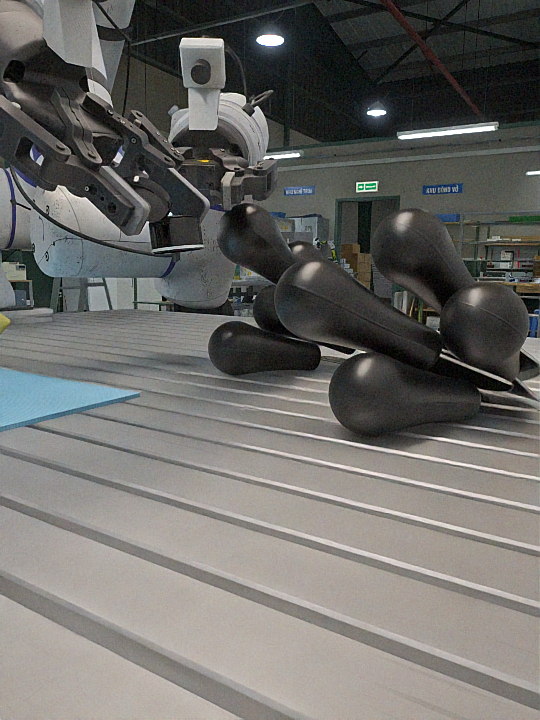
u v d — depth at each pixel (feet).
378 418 1.316
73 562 0.789
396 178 30.076
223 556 0.812
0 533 0.869
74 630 0.690
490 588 0.743
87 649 0.611
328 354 2.737
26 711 0.525
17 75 1.132
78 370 2.214
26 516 0.929
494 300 1.311
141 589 0.726
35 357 2.503
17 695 0.544
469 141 28.026
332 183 31.922
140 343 3.009
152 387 1.928
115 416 1.551
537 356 2.788
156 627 0.650
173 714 0.525
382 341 1.416
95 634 0.670
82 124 1.096
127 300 30.532
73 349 2.757
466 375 1.635
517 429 1.492
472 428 1.515
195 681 0.591
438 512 0.972
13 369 2.212
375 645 0.656
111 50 3.134
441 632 0.650
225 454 1.253
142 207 1.045
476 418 1.596
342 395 1.337
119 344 2.958
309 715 0.526
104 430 1.419
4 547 0.827
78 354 2.607
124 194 1.055
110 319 4.302
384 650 0.651
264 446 1.313
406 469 1.178
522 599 0.722
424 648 0.626
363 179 30.988
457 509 0.985
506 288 1.348
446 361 1.503
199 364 2.400
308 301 1.344
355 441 1.363
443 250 1.469
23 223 3.682
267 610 0.686
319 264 1.374
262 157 2.012
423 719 0.524
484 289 1.336
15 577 0.750
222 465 1.183
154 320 4.283
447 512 0.972
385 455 1.265
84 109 1.201
